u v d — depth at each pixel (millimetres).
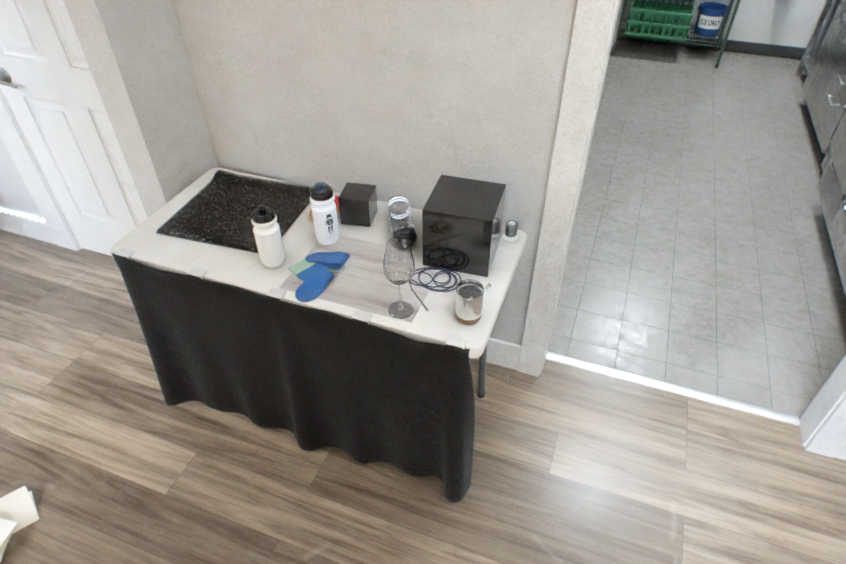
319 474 2019
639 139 3902
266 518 1898
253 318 1700
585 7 1430
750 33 5021
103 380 2339
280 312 1641
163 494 1964
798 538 1843
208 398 2137
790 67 4876
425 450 1847
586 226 3140
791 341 2492
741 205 3292
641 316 2611
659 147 3816
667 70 4833
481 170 1850
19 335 2531
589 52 1493
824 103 3672
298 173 2135
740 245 3008
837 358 2418
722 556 1801
